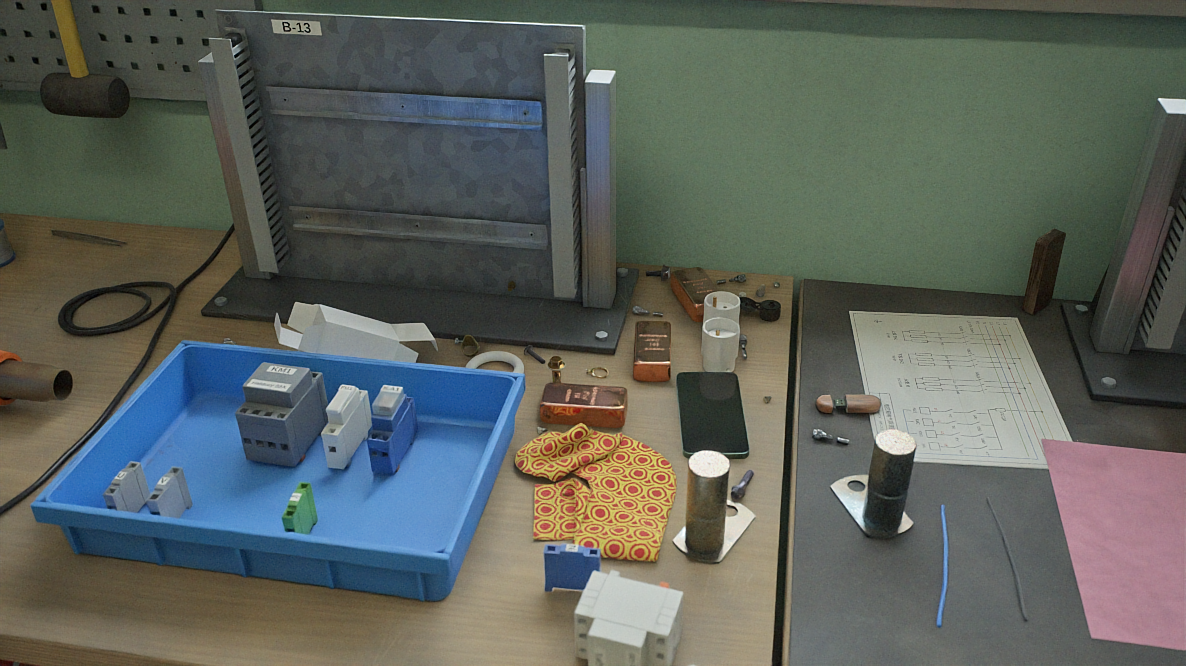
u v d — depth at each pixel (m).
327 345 1.187
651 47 1.326
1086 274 1.383
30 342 1.325
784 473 1.655
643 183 1.430
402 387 1.093
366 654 0.907
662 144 1.394
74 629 0.935
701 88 1.343
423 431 1.158
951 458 1.112
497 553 1.006
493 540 1.021
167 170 1.561
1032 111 1.282
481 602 0.955
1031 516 1.039
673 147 1.393
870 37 1.270
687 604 0.950
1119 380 1.210
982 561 0.989
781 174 1.386
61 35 1.390
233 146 1.289
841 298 1.388
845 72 1.298
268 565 0.965
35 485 1.088
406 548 0.917
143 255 1.512
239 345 1.313
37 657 0.940
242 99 1.252
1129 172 1.300
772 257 1.454
